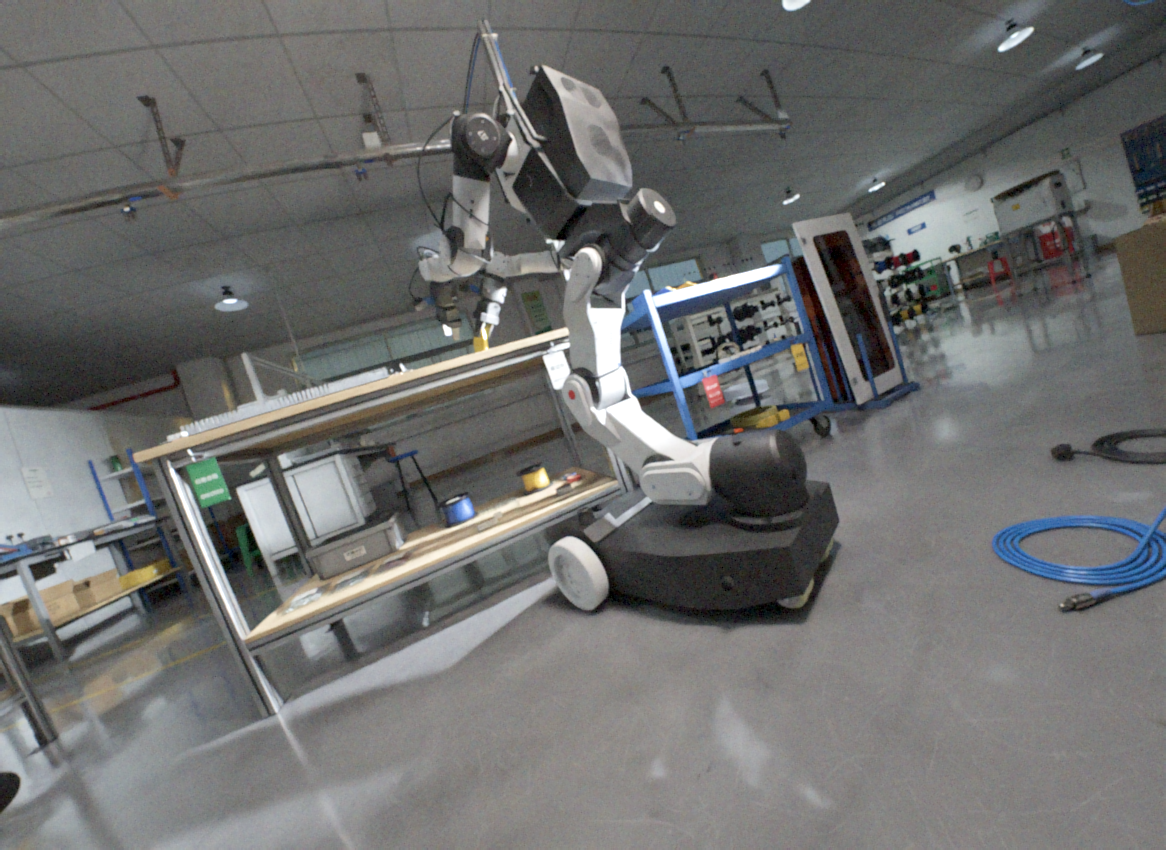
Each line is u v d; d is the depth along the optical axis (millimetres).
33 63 1467
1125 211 5397
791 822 398
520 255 1249
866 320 1944
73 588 2636
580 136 826
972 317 3673
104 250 2721
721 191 5984
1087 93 5305
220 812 648
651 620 859
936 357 2484
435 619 1223
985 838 318
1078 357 1486
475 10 2107
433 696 835
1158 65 4540
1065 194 3518
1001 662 478
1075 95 5345
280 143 2497
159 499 3754
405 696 865
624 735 588
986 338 2500
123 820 674
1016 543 663
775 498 751
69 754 990
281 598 2089
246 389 5689
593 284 920
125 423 4004
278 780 700
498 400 6997
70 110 1728
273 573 2796
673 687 651
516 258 1289
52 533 2854
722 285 1504
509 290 7197
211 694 1156
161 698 1227
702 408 3987
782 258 1646
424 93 2546
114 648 2116
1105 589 494
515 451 6605
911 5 3059
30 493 2771
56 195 2125
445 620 1193
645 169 4581
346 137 2664
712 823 425
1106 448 820
